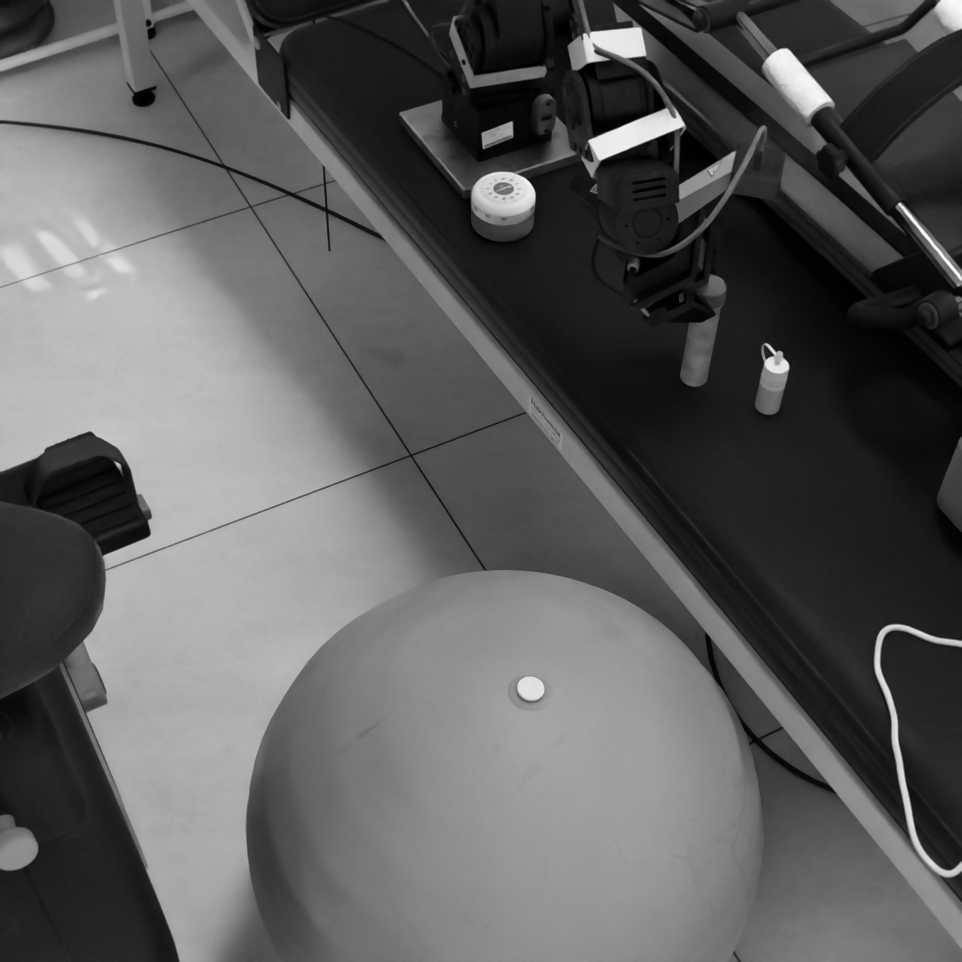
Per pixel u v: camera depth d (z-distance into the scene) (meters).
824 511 1.366
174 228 2.387
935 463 1.406
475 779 1.222
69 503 1.507
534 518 2.020
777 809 1.745
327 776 1.275
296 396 2.155
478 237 1.601
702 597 1.394
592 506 2.035
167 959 1.230
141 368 2.186
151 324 2.245
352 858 1.241
